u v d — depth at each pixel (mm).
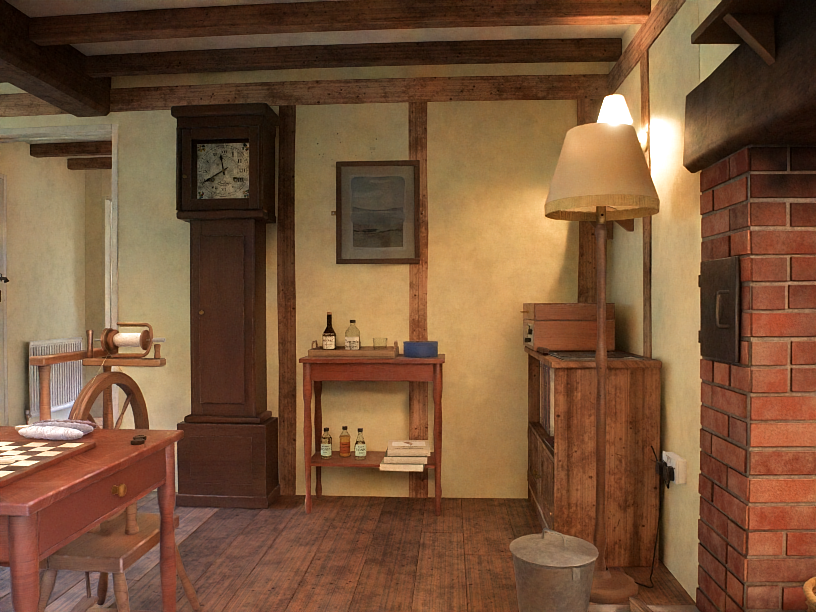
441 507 3192
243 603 2147
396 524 2944
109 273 5808
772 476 1747
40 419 1716
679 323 2306
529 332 2885
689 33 2169
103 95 3379
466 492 3350
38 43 2795
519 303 3324
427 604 2145
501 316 3331
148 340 1875
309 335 3396
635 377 2426
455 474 3353
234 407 3219
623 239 3057
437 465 3046
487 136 3328
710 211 2010
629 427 2429
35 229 5035
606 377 2433
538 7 2603
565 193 2139
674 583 2278
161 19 2705
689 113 2109
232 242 3196
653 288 2605
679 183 2296
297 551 2616
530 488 3189
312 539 2753
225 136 3174
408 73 3351
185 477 3197
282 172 3390
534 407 3264
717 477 1951
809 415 1734
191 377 3232
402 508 3178
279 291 3396
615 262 3209
